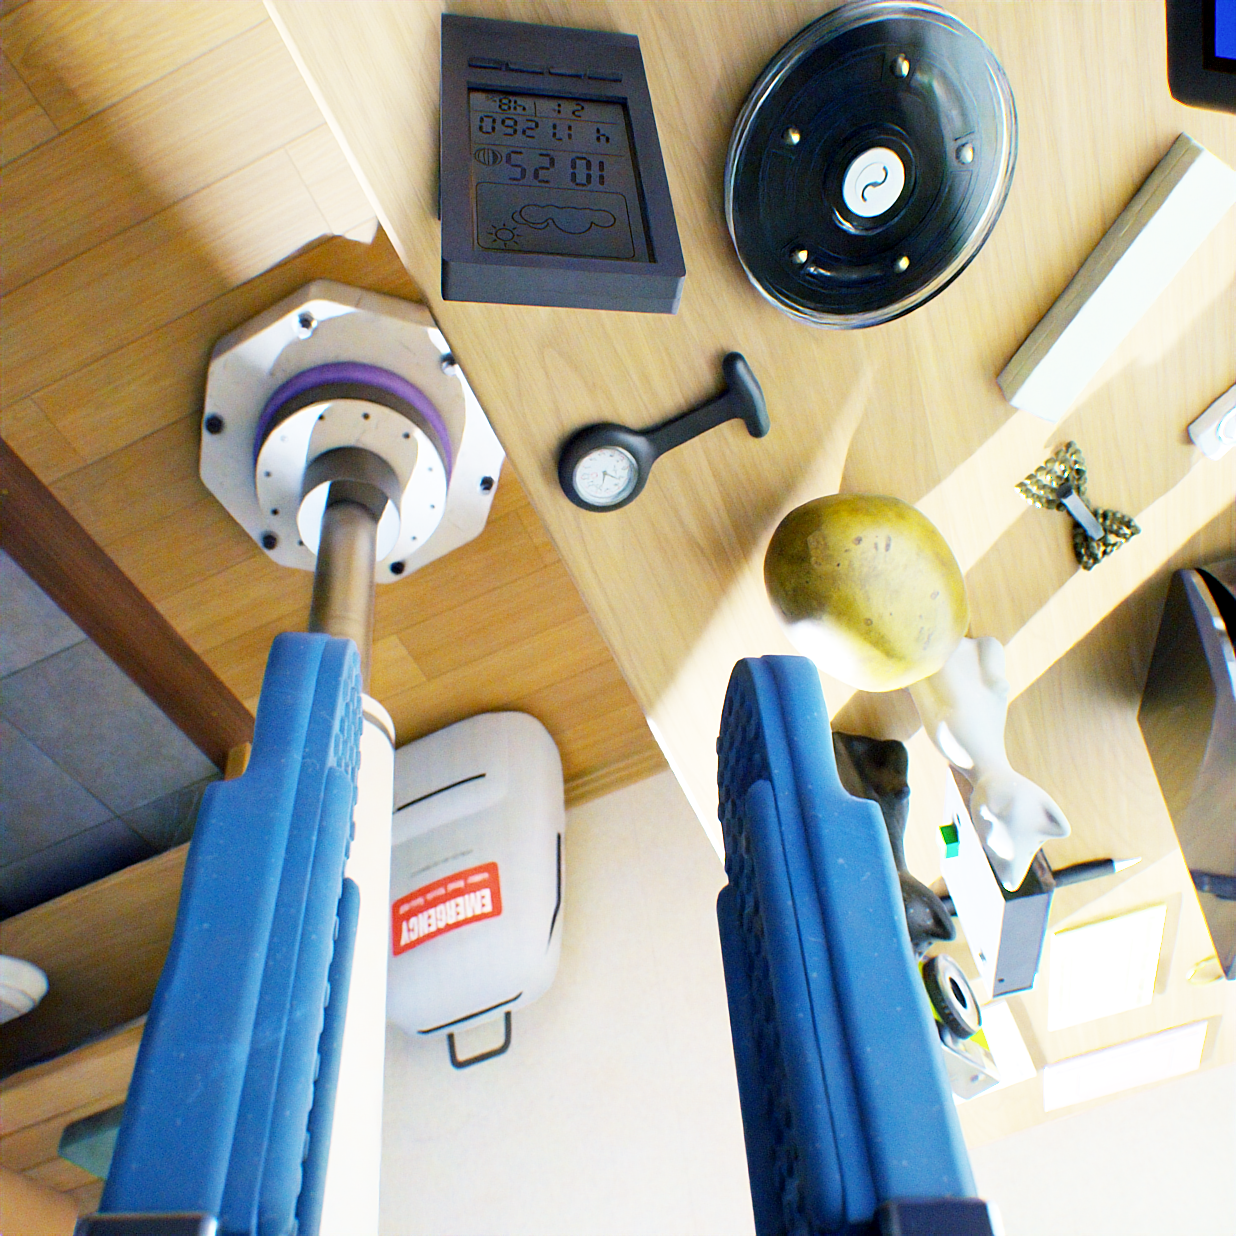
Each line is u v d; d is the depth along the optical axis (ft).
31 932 5.341
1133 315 1.328
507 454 1.393
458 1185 4.727
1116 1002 2.566
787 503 1.502
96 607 4.751
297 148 3.682
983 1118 2.900
